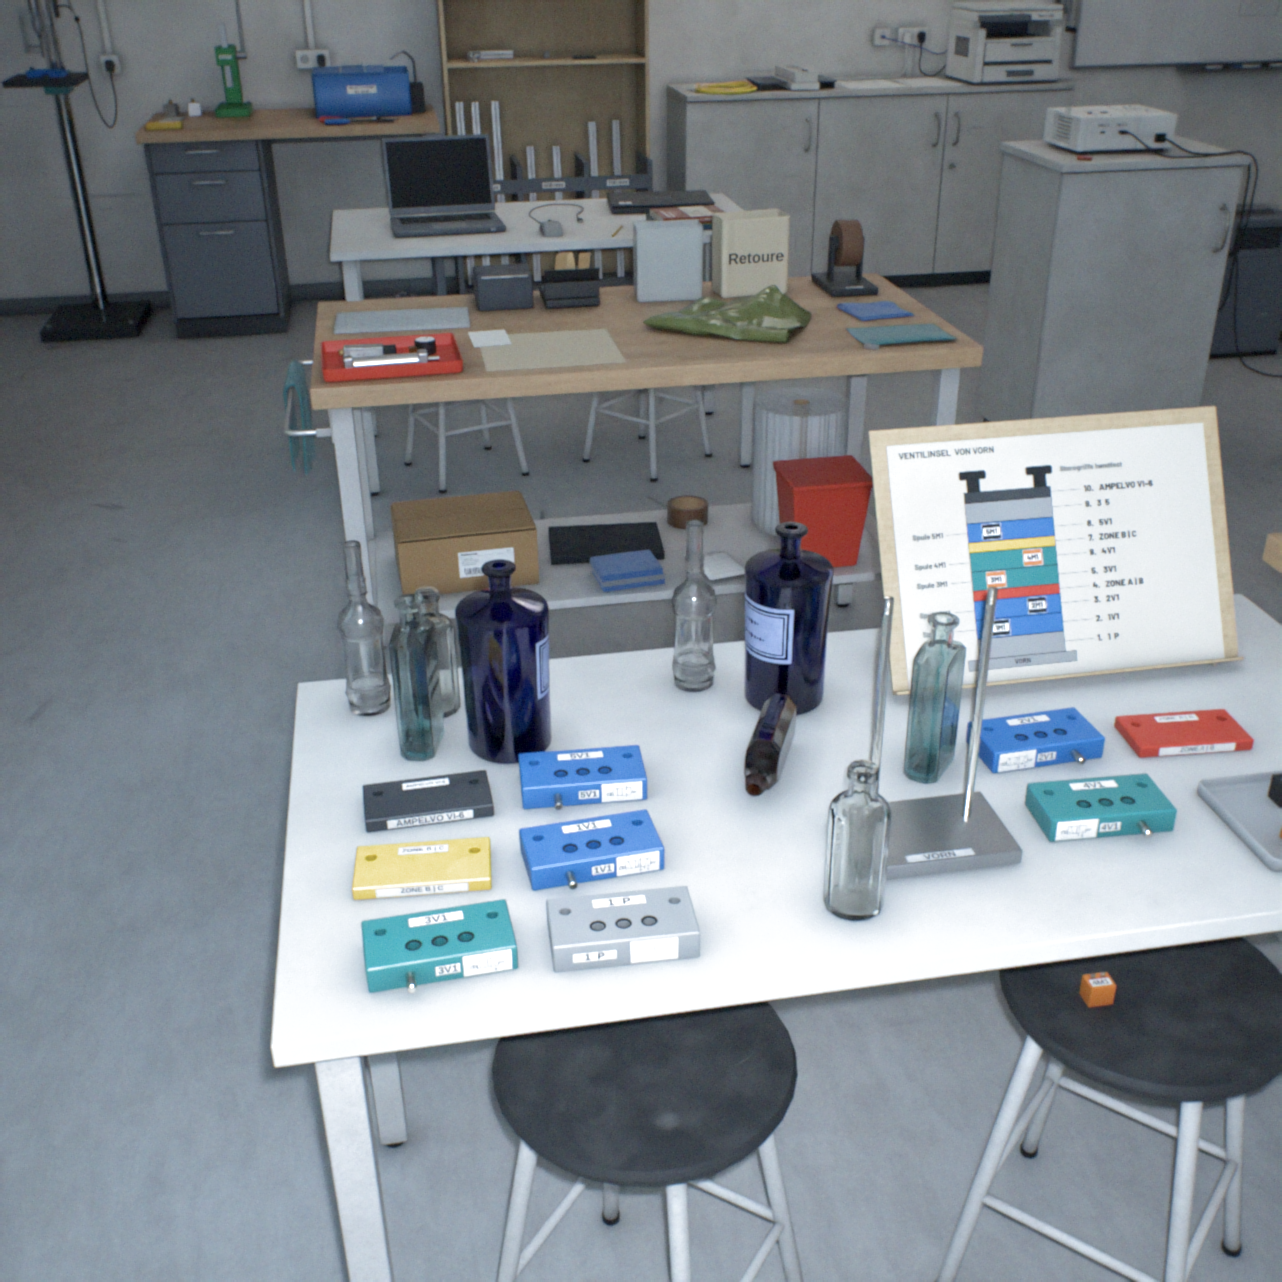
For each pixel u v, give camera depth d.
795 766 1.582
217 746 3.071
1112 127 4.179
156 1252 1.913
